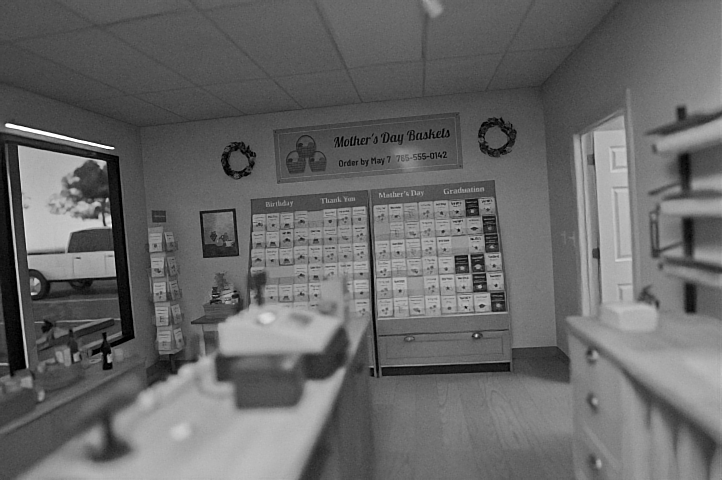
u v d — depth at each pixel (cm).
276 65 339.3
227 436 121.3
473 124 454.4
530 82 430.4
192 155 488.7
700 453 130.9
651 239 252.3
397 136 462.7
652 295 255.5
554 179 427.0
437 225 446.0
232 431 124.2
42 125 358.7
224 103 430.6
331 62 341.7
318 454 166.7
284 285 448.3
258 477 99.9
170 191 493.3
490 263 430.2
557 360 440.8
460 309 422.8
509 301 457.8
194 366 175.7
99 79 336.2
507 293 417.0
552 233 445.5
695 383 131.7
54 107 372.4
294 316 186.5
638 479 164.9
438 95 455.8
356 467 202.7
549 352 455.2
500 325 416.8
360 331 230.2
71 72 316.8
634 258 272.0
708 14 187.7
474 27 294.5
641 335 185.3
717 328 185.4
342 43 306.3
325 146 471.5
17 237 518.3
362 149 467.2
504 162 452.6
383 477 260.8
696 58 199.1
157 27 260.0
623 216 359.9
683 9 205.1
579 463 223.1
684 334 181.3
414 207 453.4
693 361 149.0
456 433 308.1
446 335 421.0
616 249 362.2
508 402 352.1
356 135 467.2
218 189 487.0
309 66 346.9
